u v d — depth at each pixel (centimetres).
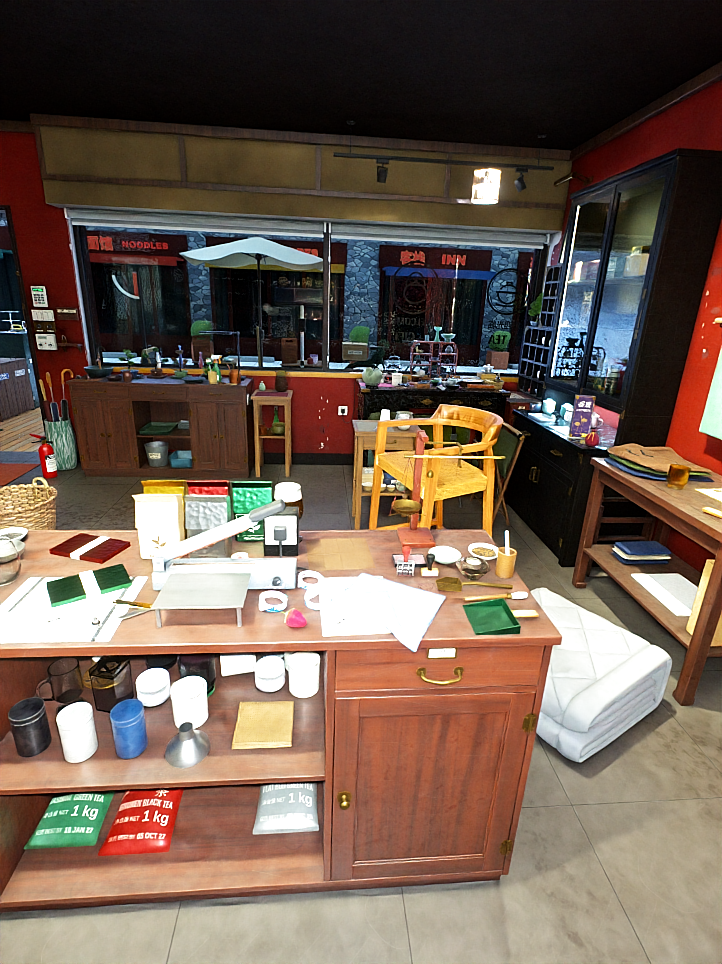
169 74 291.1
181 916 131.1
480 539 154.5
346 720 114.6
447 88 295.2
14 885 128.7
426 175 401.4
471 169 402.6
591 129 352.7
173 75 292.2
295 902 135.1
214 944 125.7
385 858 132.0
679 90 279.5
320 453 491.9
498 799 127.1
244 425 433.4
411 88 297.2
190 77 294.0
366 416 422.3
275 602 118.4
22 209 403.7
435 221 413.1
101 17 233.5
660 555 268.1
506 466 363.6
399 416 334.1
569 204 410.9
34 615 109.5
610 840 154.1
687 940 130.2
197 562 124.6
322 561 137.8
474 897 137.9
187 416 468.4
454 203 409.1
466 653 111.0
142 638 104.2
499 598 119.8
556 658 195.7
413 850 131.8
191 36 247.4
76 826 137.5
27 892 127.3
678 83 277.2
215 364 428.2
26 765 119.6
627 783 173.0
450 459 272.0
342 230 424.9
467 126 356.4
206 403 423.8
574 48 244.5
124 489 414.1
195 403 423.1
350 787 121.6
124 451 432.4
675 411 286.8
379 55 259.0
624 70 264.8
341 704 112.9
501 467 372.3
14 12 232.1
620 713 185.4
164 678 139.4
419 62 264.8
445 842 131.8
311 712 138.3
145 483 139.8
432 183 403.6
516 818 130.0
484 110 326.1
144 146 379.5
